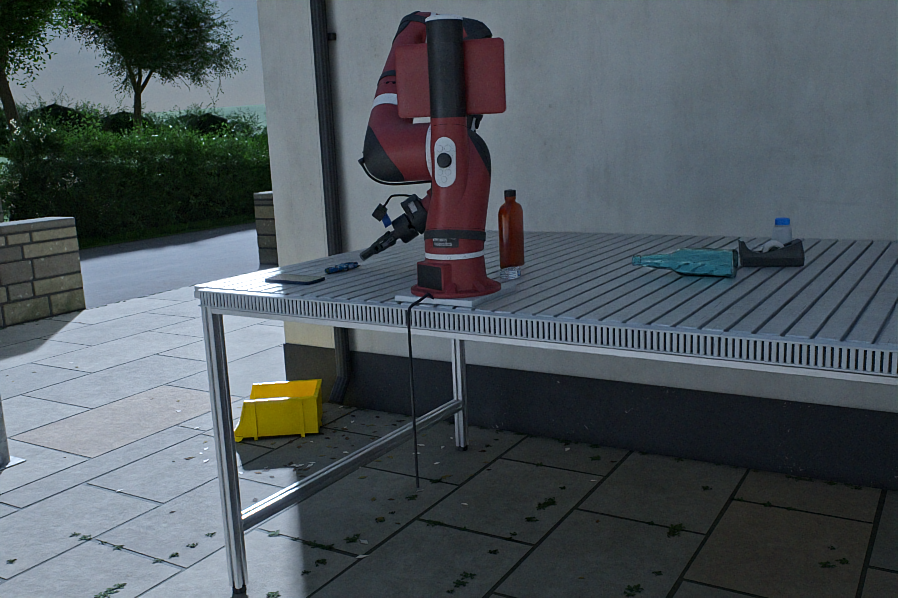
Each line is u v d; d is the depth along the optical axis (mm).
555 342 1763
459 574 2521
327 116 3807
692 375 3242
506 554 2627
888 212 2801
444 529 2811
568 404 3527
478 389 3740
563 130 3325
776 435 3114
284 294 2132
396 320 1922
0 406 3530
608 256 2492
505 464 3333
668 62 3072
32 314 6567
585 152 3295
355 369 4077
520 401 3642
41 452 3697
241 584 2464
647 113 3145
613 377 3410
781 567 2478
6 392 4646
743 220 3041
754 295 1850
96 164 12061
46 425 4058
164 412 4175
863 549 2559
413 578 2510
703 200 3100
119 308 6919
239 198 14117
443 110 1879
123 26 34832
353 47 3752
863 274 2050
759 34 2901
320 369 4191
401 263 2539
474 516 2896
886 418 2913
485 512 2922
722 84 2992
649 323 1653
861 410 2949
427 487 3150
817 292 1851
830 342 1451
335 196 3881
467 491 3099
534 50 3324
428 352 3850
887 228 2811
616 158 3237
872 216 2827
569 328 1693
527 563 2567
